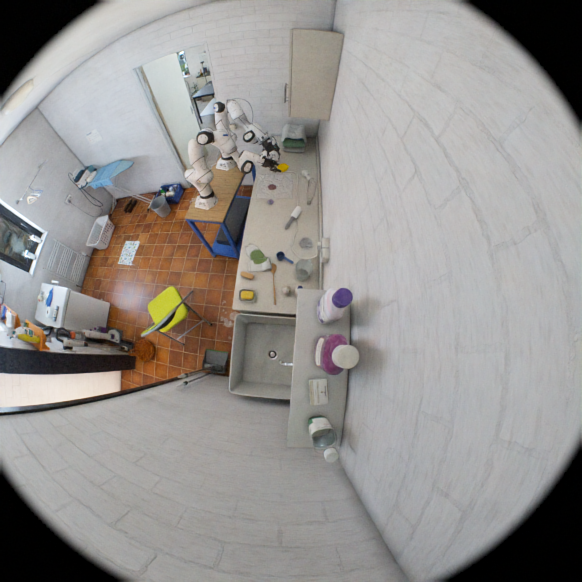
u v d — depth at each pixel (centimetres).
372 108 43.5
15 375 45.1
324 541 16.4
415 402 25.9
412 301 32.8
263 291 133.6
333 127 102.3
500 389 10.8
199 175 122.6
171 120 173.2
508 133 7.8
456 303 21.1
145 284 229.0
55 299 134.2
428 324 27.2
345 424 56.2
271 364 151.0
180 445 51.3
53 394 81.9
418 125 25.0
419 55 14.9
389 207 42.5
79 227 206.6
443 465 13.9
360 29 30.5
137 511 15.2
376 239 50.9
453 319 21.4
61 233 171.0
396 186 38.1
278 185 161.5
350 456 44.9
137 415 62.7
